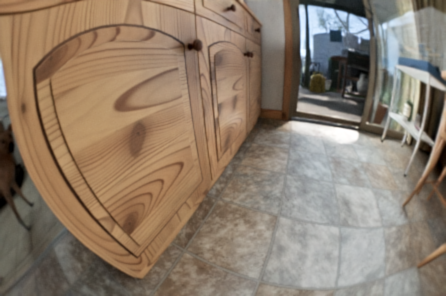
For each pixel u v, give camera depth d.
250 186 0.647
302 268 0.301
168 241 0.402
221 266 0.345
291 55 1.052
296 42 1.060
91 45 0.127
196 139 0.433
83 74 0.131
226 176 0.717
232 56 0.554
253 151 0.902
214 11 0.375
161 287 0.267
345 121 1.159
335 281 0.217
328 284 0.219
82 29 0.101
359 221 0.379
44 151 0.091
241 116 0.774
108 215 0.192
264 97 1.345
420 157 0.501
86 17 0.095
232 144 0.726
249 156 0.858
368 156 0.726
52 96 0.094
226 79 0.540
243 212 0.526
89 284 0.165
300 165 0.745
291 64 1.088
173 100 0.313
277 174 0.702
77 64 0.117
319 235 0.389
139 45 0.202
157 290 0.255
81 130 0.146
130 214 0.236
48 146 0.098
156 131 0.284
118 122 0.202
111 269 0.273
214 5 0.365
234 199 0.586
